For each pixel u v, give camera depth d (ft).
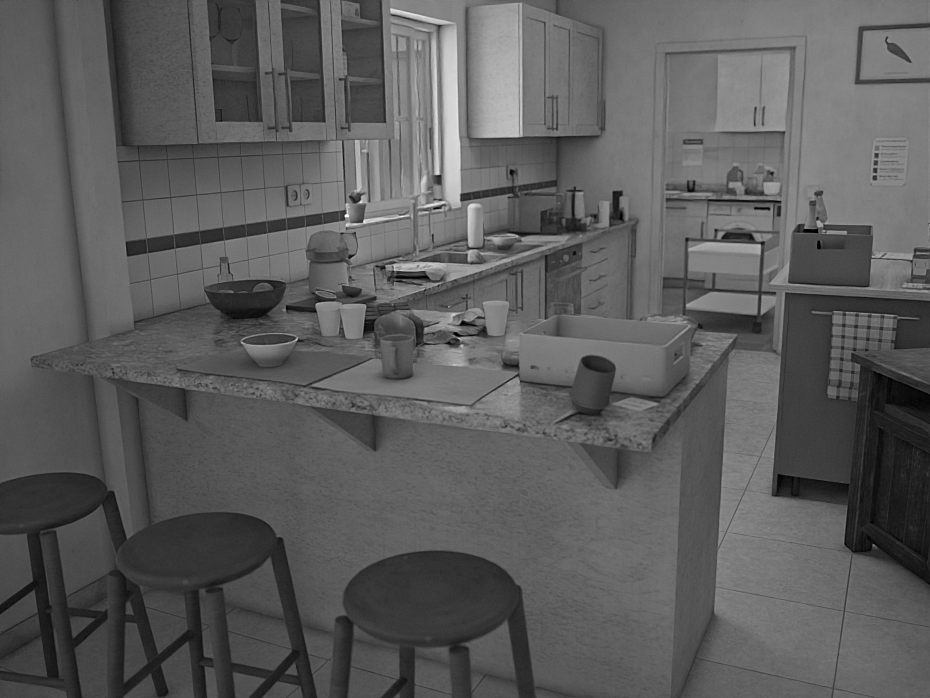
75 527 9.342
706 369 7.394
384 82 12.013
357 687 8.102
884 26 17.616
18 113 8.313
